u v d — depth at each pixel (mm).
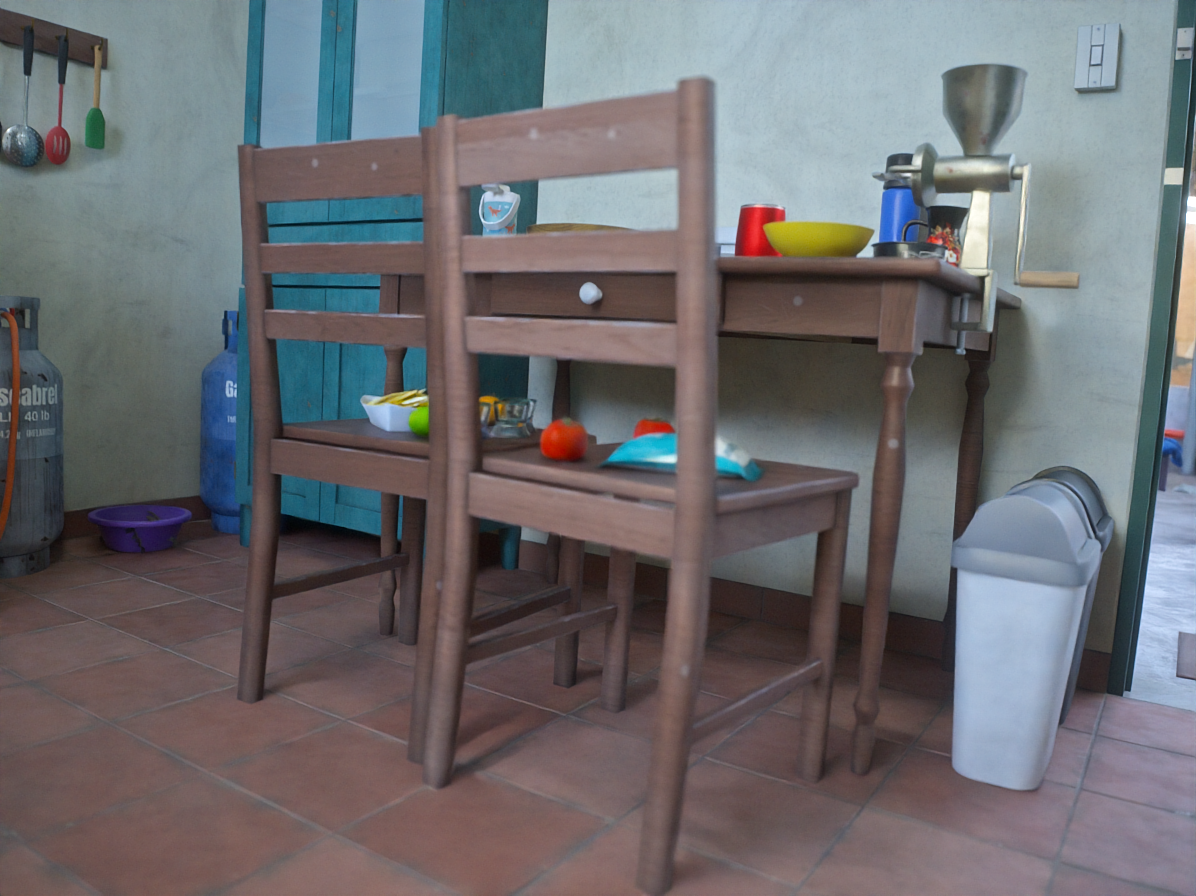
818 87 2018
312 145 1340
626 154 1006
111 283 2566
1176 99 1657
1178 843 1203
